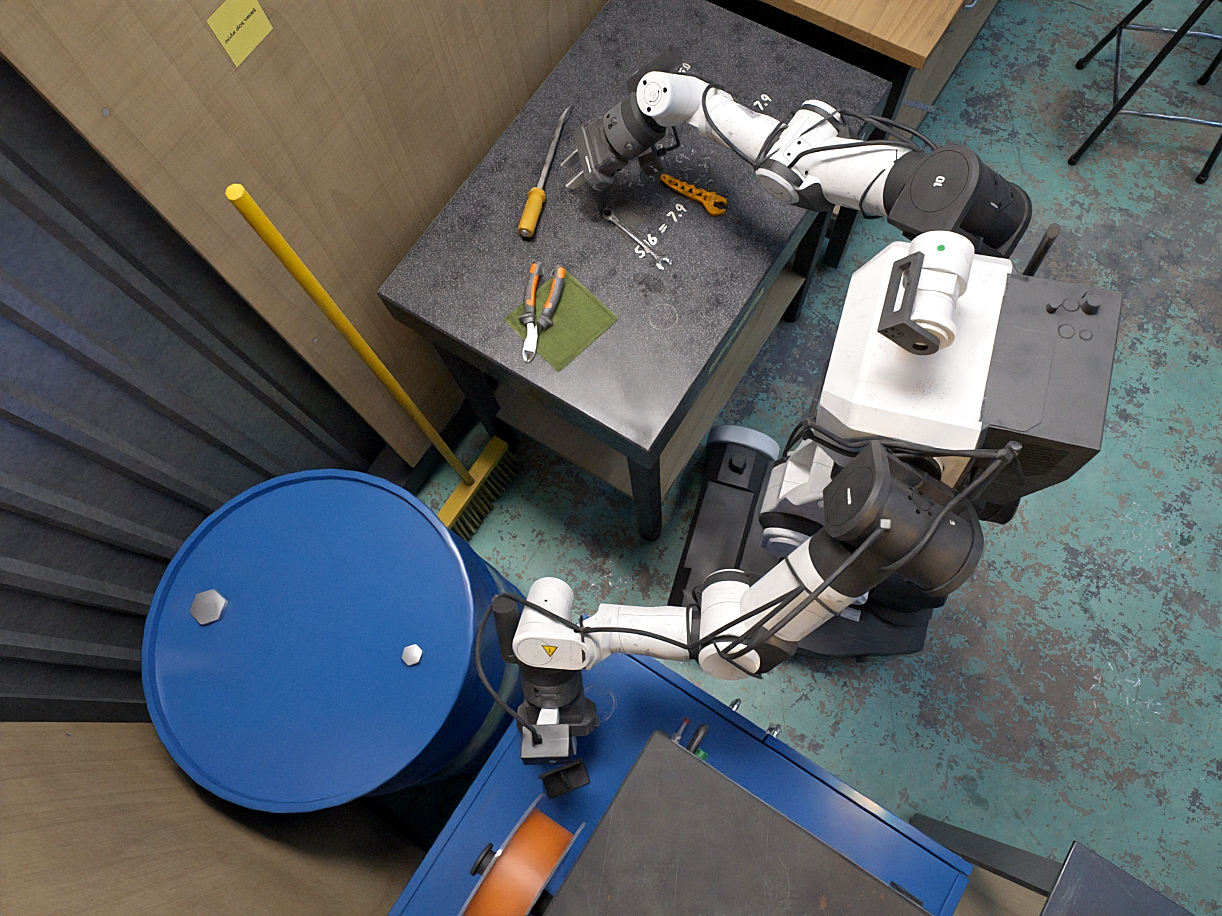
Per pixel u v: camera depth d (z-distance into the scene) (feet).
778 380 7.951
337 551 4.747
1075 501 7.417
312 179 4.321
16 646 4.867
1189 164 8.403
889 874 4.078
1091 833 6.593
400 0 4.205
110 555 5.268
